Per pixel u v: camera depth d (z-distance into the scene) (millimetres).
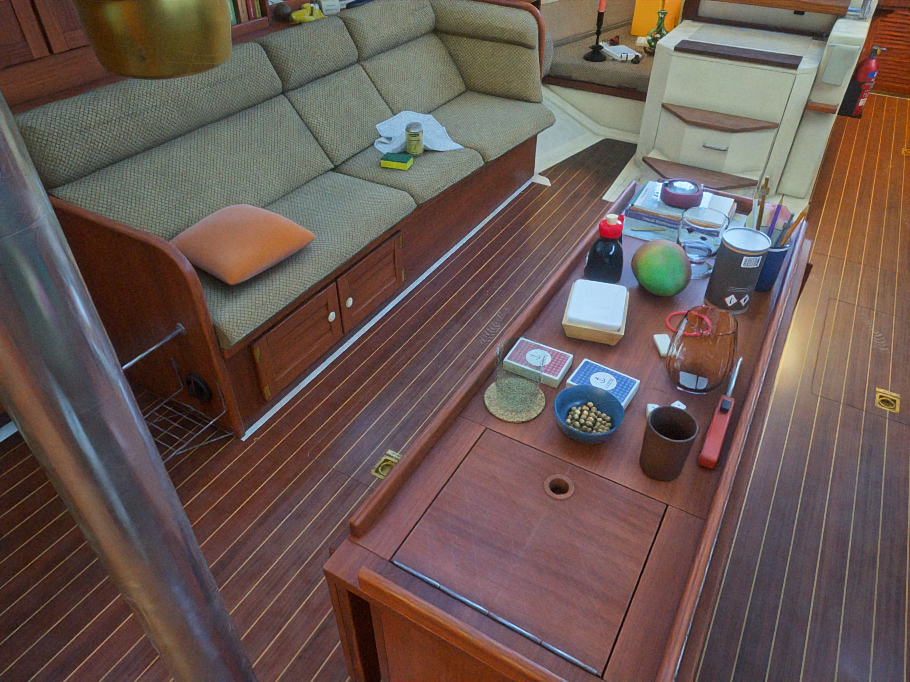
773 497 1703
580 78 3563
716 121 2825
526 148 3038
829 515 1660
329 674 1340
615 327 1003
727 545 772
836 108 2720
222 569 1525
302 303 1901
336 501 1680
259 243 1712
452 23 2866
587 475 830
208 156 1967
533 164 3183
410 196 2204
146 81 1848
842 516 1658
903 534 1617
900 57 4105
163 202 1829
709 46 2867
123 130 1763
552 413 916
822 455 1818
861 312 2354
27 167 361
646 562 734
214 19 415
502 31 2771
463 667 727
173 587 577
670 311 1110
